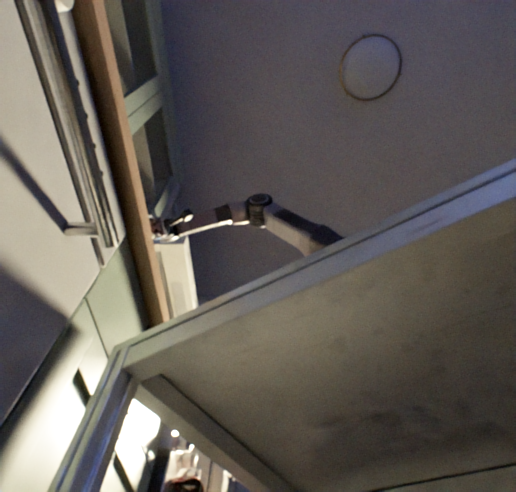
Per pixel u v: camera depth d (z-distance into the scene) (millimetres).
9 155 351
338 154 2430
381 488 720
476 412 565
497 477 636
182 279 1607
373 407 576
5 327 349
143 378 513
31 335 386
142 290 715
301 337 500
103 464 422
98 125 516
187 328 480
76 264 472
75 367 481
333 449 653
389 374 530
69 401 482
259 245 2874
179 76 2231
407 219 390
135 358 500
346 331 488
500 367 506
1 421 345
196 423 585
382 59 2017
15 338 362
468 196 362
